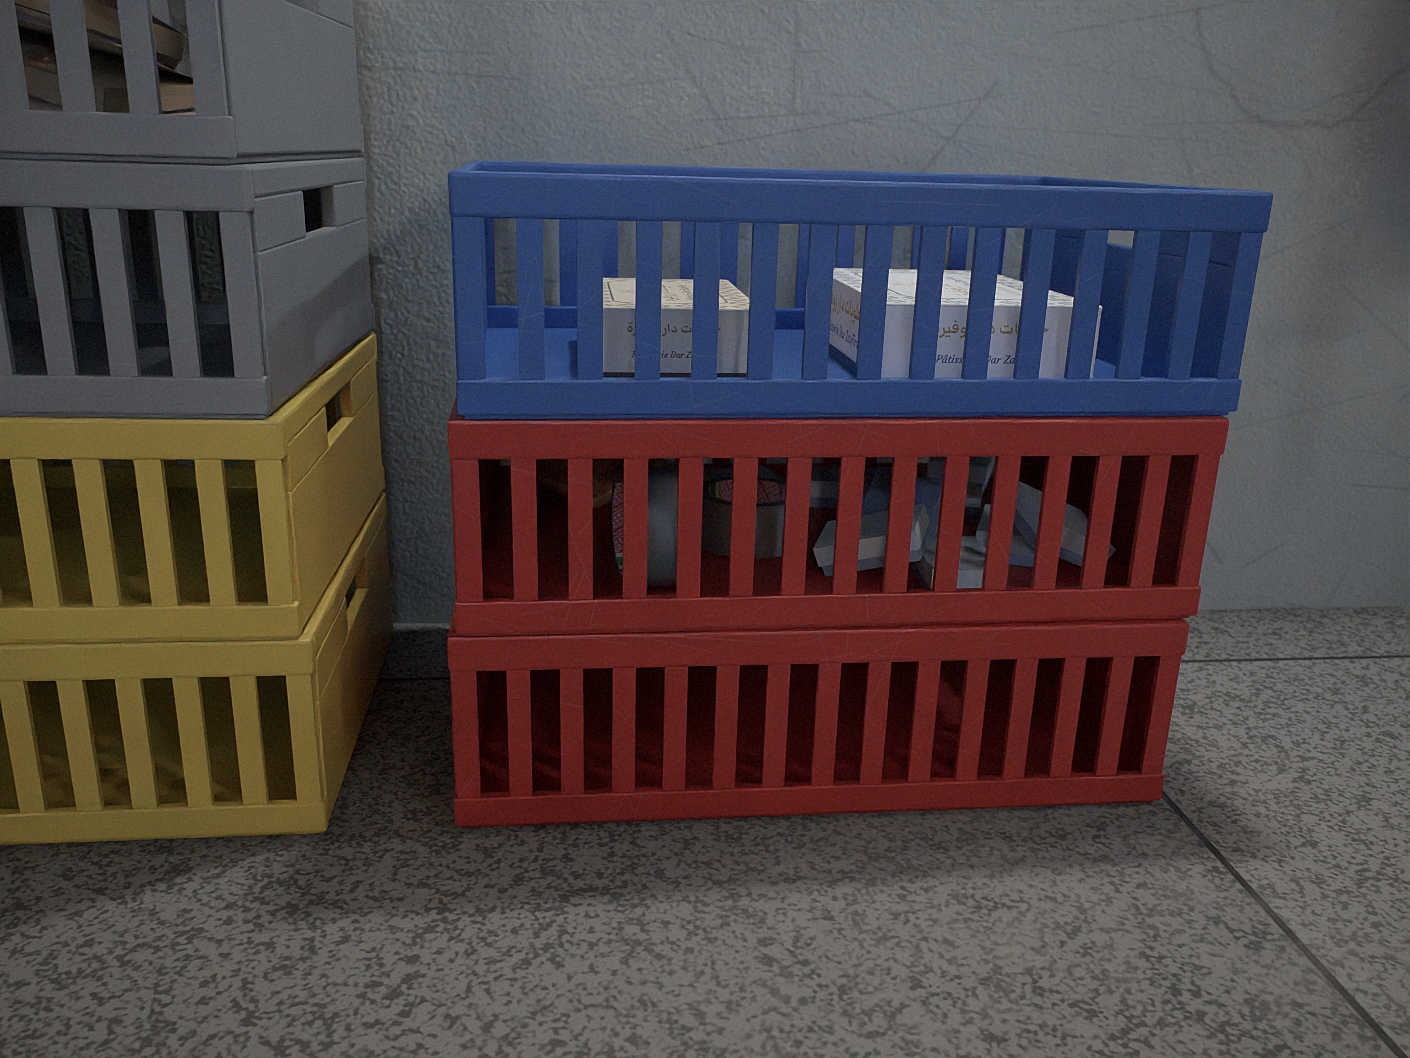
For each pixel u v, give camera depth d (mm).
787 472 892
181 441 827
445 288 1244
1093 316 886
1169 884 912
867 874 913
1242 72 1268
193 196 773
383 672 1231
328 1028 740
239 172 770
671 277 1267
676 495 942
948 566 932
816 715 959
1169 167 1291
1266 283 1345
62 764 1020
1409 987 805
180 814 920
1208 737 1145
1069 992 791
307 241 926
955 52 1228
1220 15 1246
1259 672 1294
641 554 895
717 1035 743
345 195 1061
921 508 1022
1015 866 929
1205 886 911
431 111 1188
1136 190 859
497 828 959
